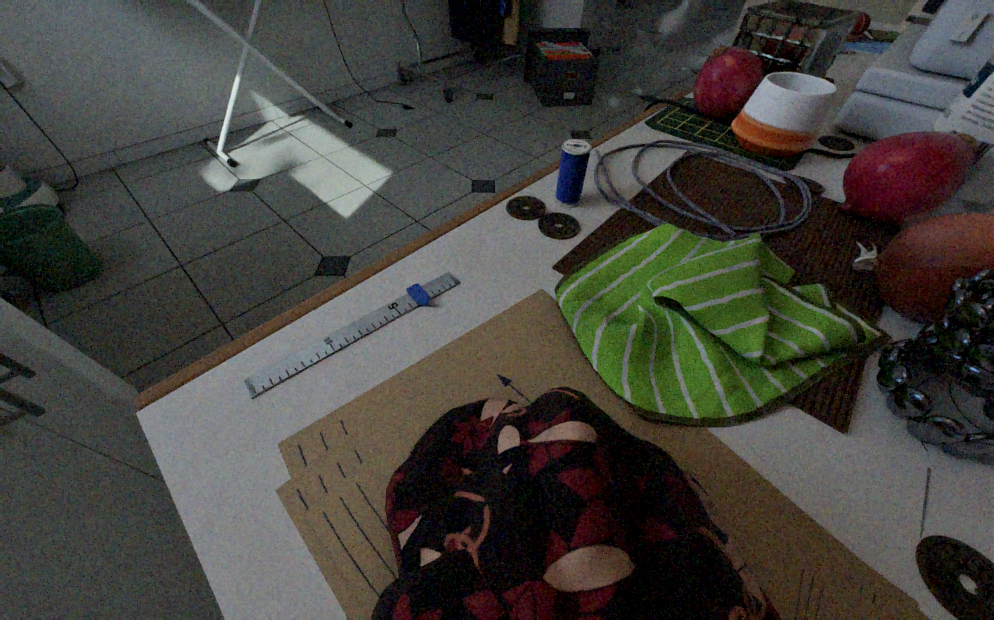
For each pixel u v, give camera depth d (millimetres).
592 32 2846
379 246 1487
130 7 1620
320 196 1711
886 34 781
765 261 294
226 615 159
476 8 2418
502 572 115
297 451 204
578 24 2568
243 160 1914
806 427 219
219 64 1928
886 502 193
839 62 676
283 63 2123
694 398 227
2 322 644
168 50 1771
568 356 247
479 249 319
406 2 2424
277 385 231
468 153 2002
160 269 1381
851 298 282
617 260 305
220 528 180
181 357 1132
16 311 707
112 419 747
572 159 325
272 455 203
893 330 268
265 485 193
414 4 2466
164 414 217
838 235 333
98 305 1262
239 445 206
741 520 184
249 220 1584
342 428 213
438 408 221
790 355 234
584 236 333
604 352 238
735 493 193
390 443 207
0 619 335
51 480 498
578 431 132
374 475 196
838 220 348
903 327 270
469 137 2125
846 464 205
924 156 294
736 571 115
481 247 321
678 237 306
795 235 332
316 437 210
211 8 1799
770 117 398
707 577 110
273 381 231
